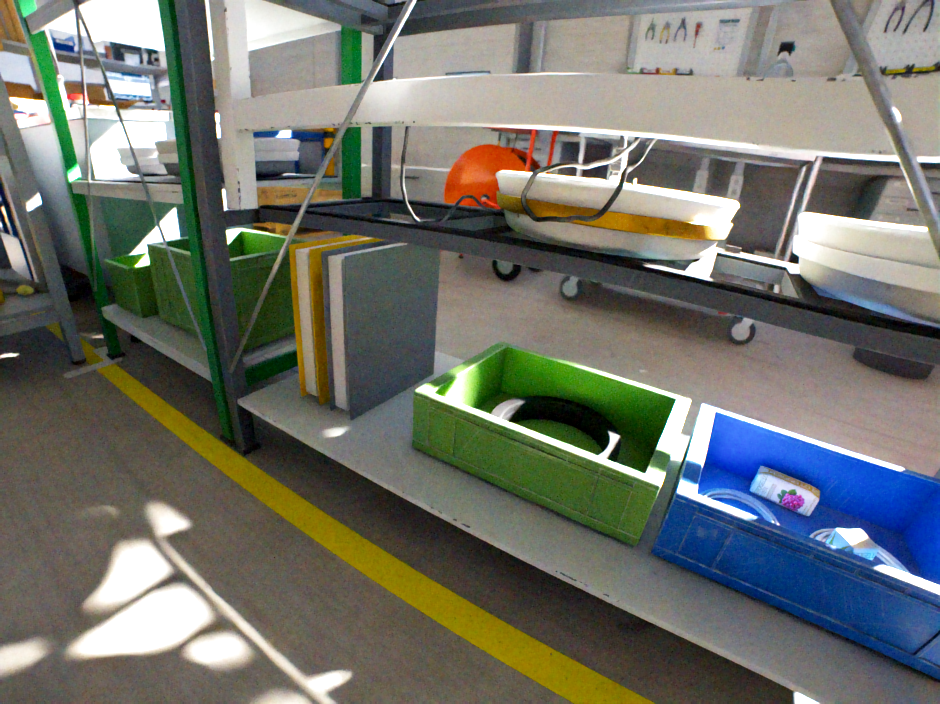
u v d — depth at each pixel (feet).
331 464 3.190
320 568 2.367
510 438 2.169
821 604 1.535
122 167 4.152
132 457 3.073
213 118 2.265
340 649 1.951
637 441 2.727
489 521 2.132
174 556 2.333
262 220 2.727
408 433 2.773
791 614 1.641
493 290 7.567
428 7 2.512
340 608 2.152
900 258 1.140
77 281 6.428
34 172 5.145
